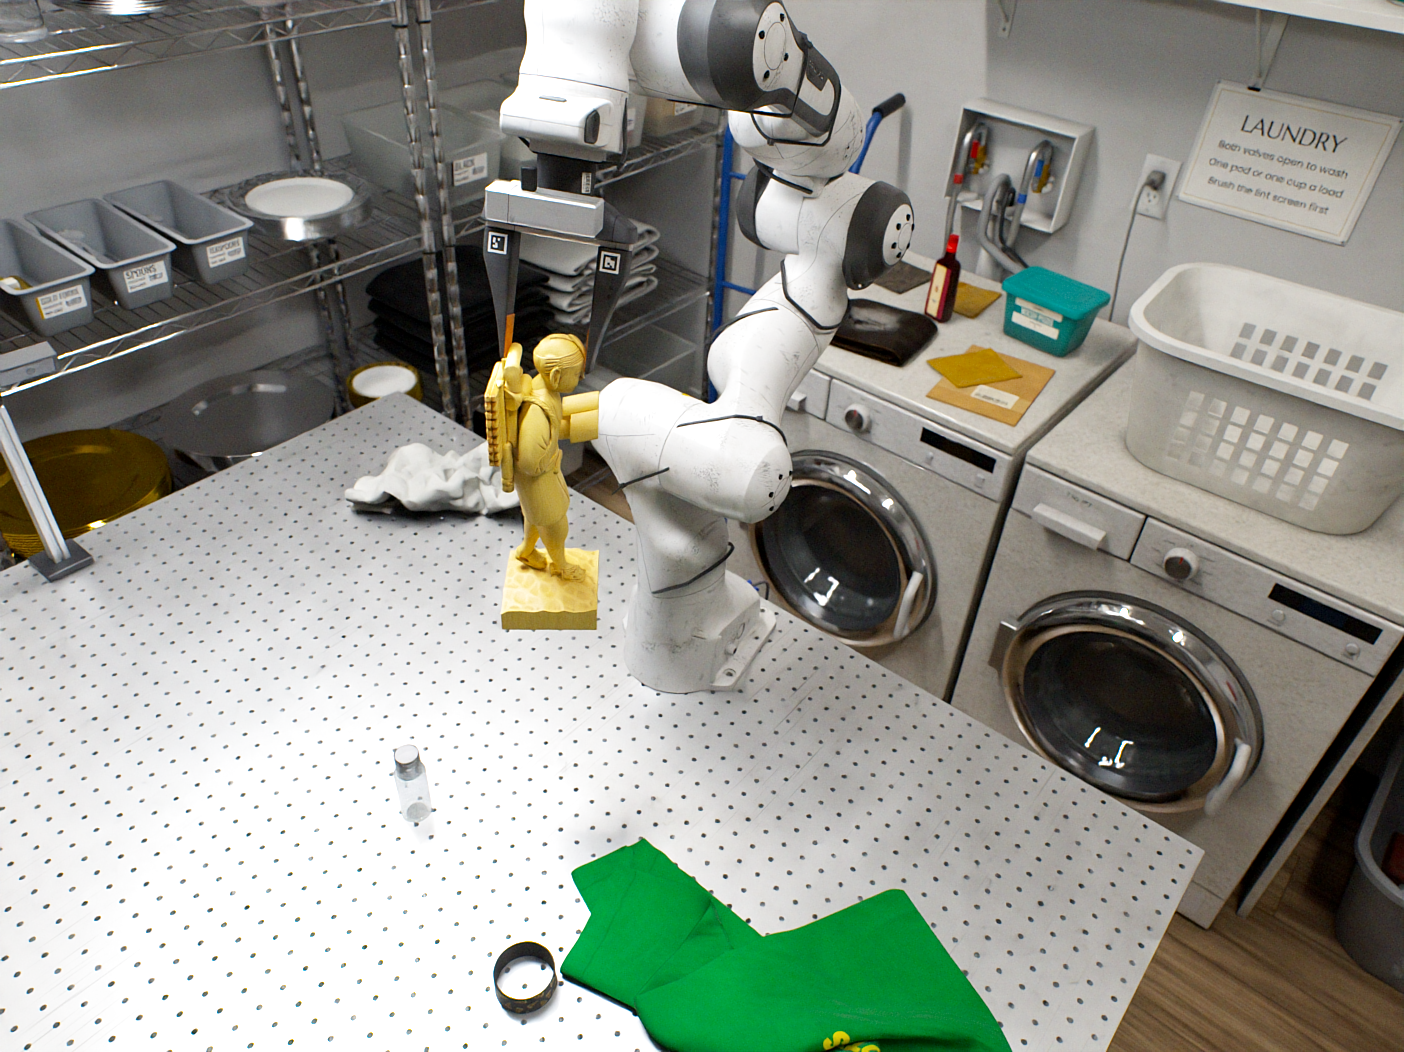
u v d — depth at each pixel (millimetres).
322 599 1440
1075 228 2245
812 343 1221
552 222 822
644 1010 996
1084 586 1843
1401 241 1885
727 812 1203
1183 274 1800
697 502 1145
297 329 2462
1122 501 1716
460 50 2475
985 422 1854
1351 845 2226
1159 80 2013
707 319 2943
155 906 1080
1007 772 1271
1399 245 1890
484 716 1294
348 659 1356
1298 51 1854
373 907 1090
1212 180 2029
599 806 1200
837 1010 1008
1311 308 1759
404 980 1032
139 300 1730
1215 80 1954
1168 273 1782
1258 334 1818
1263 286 1788
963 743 1302
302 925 1071
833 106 1005
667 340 3228
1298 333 1782
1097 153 2146
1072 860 1179
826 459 2071
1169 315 1821
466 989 1028
